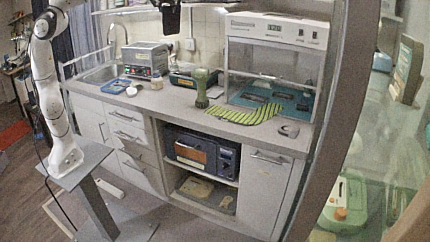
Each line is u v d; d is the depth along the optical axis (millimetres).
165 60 1466
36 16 2197
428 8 491
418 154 437
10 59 1911
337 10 499
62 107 815
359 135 780
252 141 922
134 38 1751
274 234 1204
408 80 247
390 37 951
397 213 407
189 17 1443
